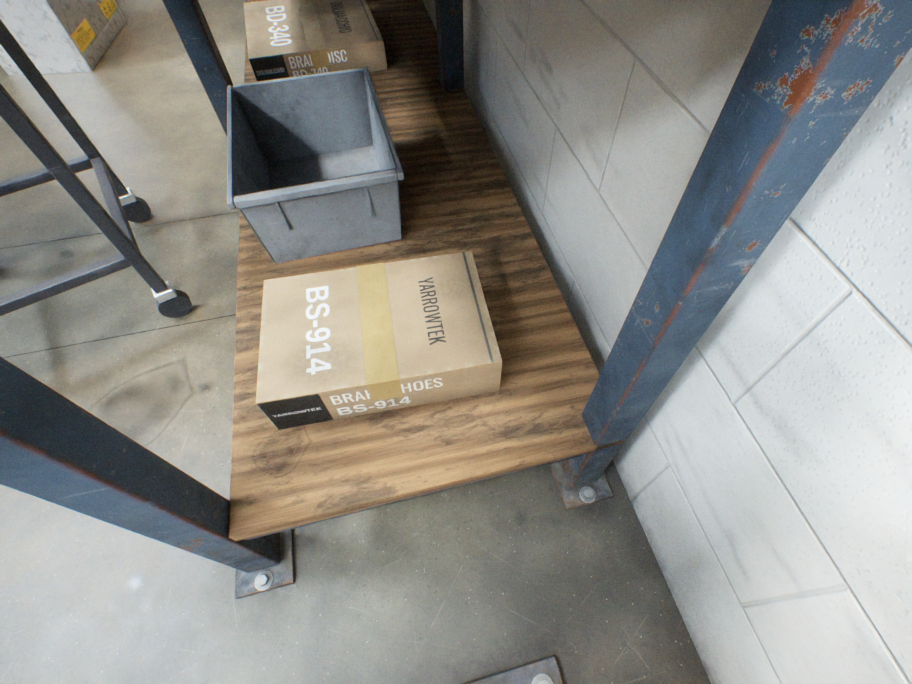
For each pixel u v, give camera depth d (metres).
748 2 0.405
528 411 0.733
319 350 0.687
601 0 0.626
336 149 1.105
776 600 0.533
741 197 0.322
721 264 0.380
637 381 0.537
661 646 0.750
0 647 0.745
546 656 0.742
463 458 0.689
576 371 0.774
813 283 0.401
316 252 0.912
